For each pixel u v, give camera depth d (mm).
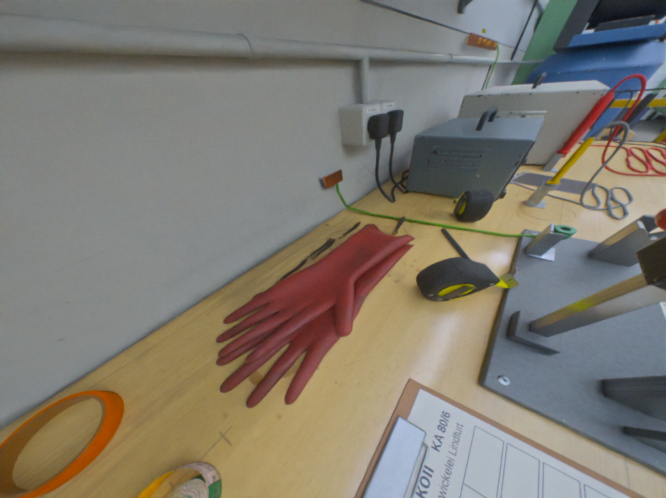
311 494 156
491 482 151
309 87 306
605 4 886
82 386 228
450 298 267
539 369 199
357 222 443
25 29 122
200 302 310
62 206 178
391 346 238
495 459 160
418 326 255
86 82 159
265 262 372
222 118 239
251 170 296
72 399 206
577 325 175
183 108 209
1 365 195
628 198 457
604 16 915
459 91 805
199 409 203
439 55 513
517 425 178
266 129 285
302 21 257
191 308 302
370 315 272
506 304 257
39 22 125
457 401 194
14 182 155
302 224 442
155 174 216
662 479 150
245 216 324
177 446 183
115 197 201
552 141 580
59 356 226
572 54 1050
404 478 153
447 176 473
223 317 286
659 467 146
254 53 215
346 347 241
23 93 142
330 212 504
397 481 152
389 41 388
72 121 162
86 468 176
